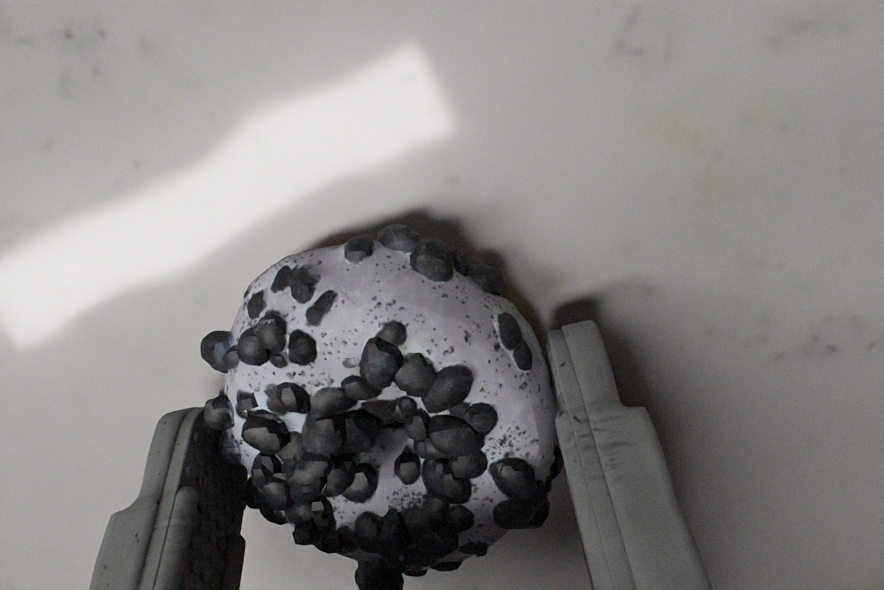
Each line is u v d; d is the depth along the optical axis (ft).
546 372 0.465
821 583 0.582
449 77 0.465
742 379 0.525
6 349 0.554
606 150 0.475
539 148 0.477
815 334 0.510
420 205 0.495
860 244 0.486
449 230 0.500
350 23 0.458
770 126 0.463
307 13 0.457
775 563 0.578
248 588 0.620
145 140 0.492
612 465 0.365
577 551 0.586
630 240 0.495
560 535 0.581
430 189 0.491
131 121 0.488
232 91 0.477
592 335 0.436
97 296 0.534
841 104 0.456
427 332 0.417
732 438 0.542
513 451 0.441
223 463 0.497
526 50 0.457
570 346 0.432
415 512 0.463
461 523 0.456
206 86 0.477
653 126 0.468
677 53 0.452
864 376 0.518
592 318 0.516
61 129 0.492
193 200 0.504
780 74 0.452
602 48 0.454
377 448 0.489
